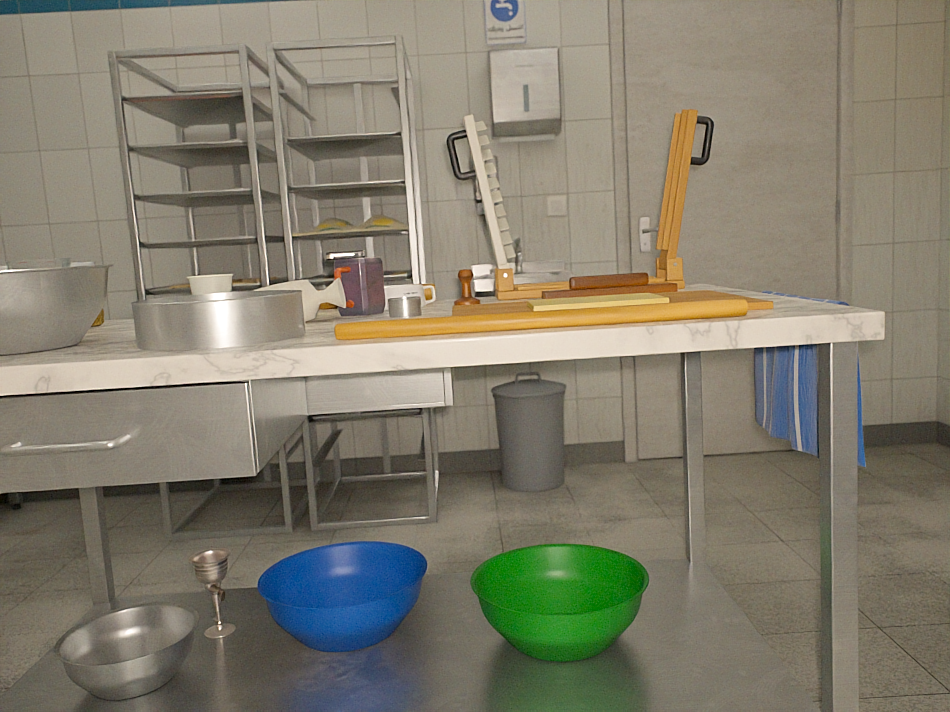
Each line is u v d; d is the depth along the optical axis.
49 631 2.341
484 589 1.734
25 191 3.483
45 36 3.402
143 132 3.461
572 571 1.834
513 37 3.429
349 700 1.505
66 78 3.426
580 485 3.389
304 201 3.513
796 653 1.966
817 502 3.013
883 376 3.672
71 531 3.214
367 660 1.646
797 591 2.295
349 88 3.455
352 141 2.928
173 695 1.563
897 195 3.565
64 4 3.387
